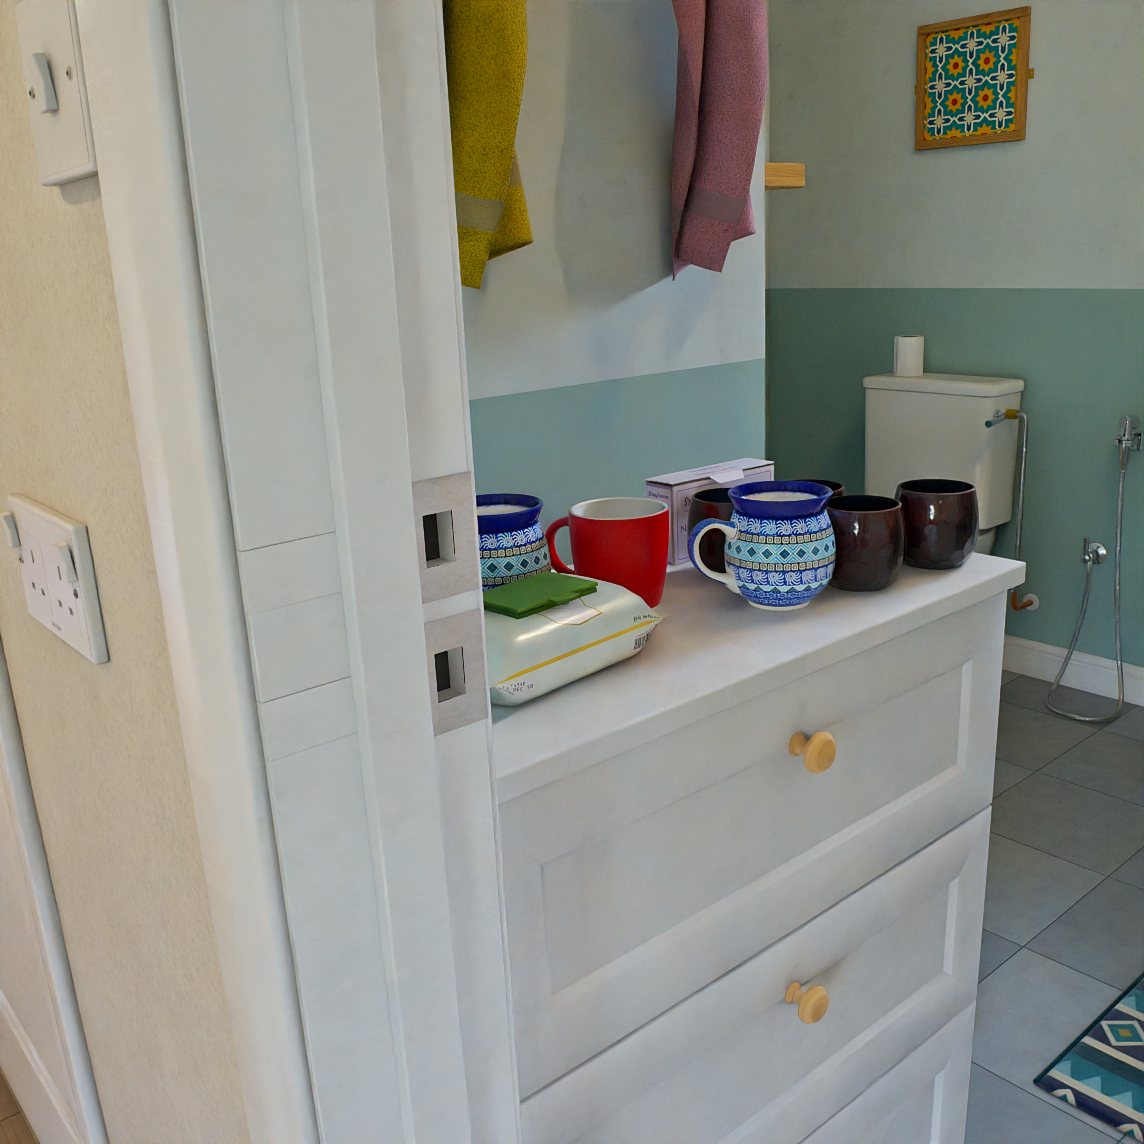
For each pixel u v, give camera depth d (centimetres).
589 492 118.0
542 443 112.6
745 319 128.5
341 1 44.7
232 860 53.1
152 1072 83.5
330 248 46.5
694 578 108.8
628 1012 84.2
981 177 276.2
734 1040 95.1
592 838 78.0
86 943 91.6
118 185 45.3
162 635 58.3
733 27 107.6
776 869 94.2
